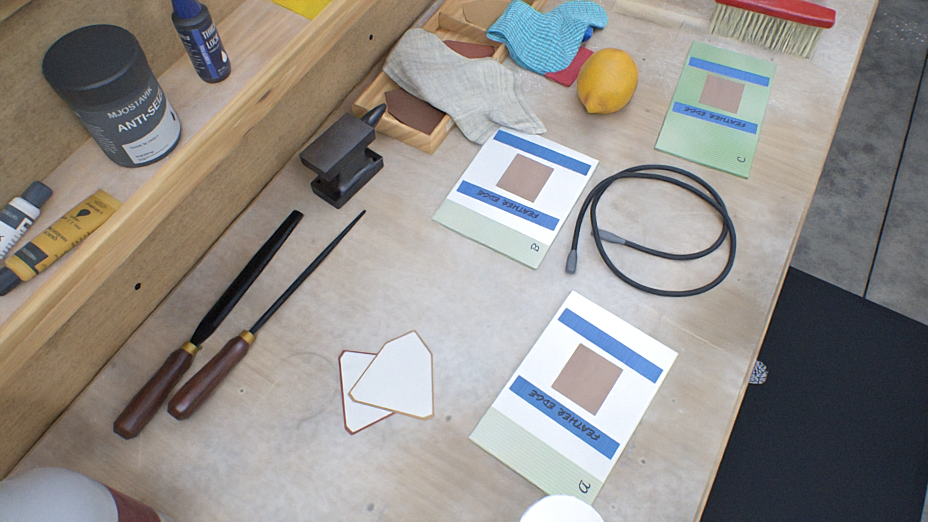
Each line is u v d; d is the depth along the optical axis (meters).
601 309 0.684
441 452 0.611
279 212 0.754
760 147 0.807
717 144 0.803
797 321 1.592
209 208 0.707
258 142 0.734
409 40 0.862
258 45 0.583
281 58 0.554
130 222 0.474
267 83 0.546
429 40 0.864
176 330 0.676
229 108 0.524
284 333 0.675
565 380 0.642
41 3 0.443
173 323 0.680
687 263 0.719
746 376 0.651
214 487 0.594
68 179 0.504
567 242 0.733
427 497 0.590
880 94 2.011
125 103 0.455
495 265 0.718
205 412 0.631
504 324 0.680
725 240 0.735
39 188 0.476
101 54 0.445
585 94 0.797
